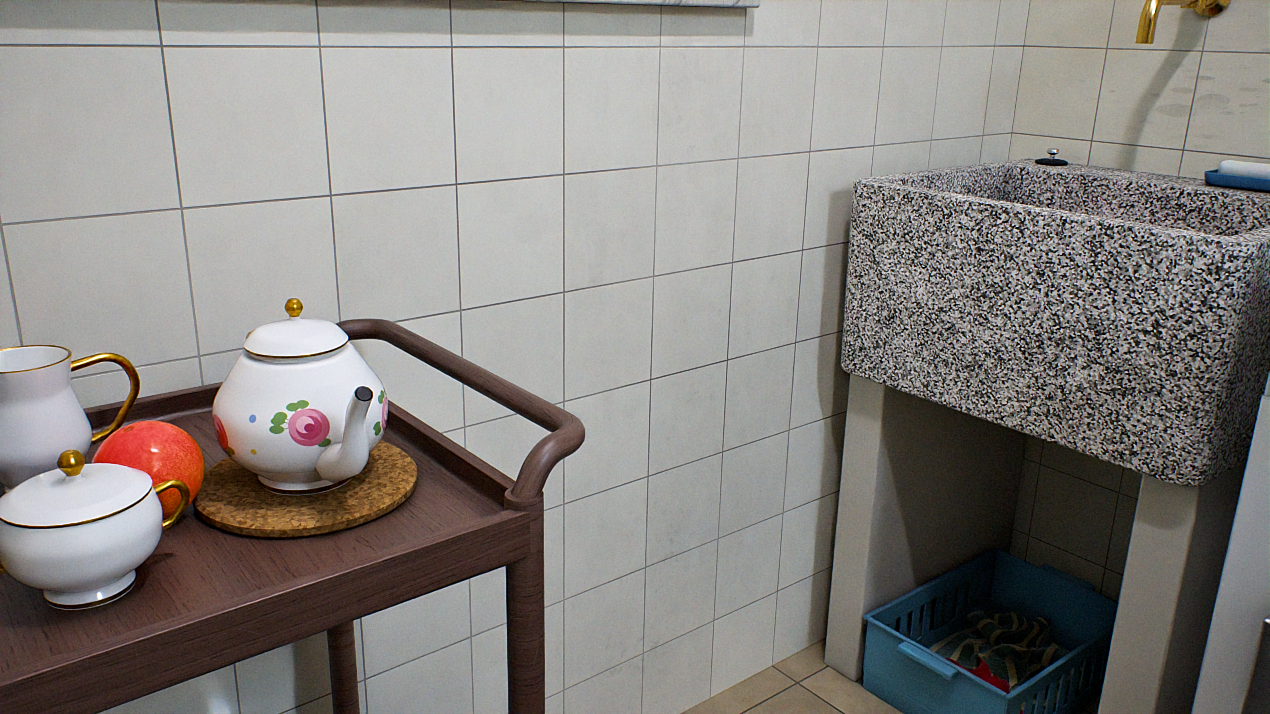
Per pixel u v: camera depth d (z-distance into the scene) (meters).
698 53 1.339
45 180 0.907
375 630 1.250
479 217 1.194
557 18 1.191
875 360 1.548
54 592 0.667
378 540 0.758
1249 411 1.256
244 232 1.027
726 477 1.593
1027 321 1.337
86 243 0.940
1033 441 1.922
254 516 0.766
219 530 0.769
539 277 1.270
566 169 1.254
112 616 0.658
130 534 0.654
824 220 1.583
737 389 1.556
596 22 1.227
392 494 0.805
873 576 1.710
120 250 0.960
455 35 1.116
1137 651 1.342
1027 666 1.758
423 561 0.712
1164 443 1.227
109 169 0.936
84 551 0.635
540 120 1.212
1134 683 1.353
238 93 0.990
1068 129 1.762
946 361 1.448
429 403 1.216
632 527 1.489
